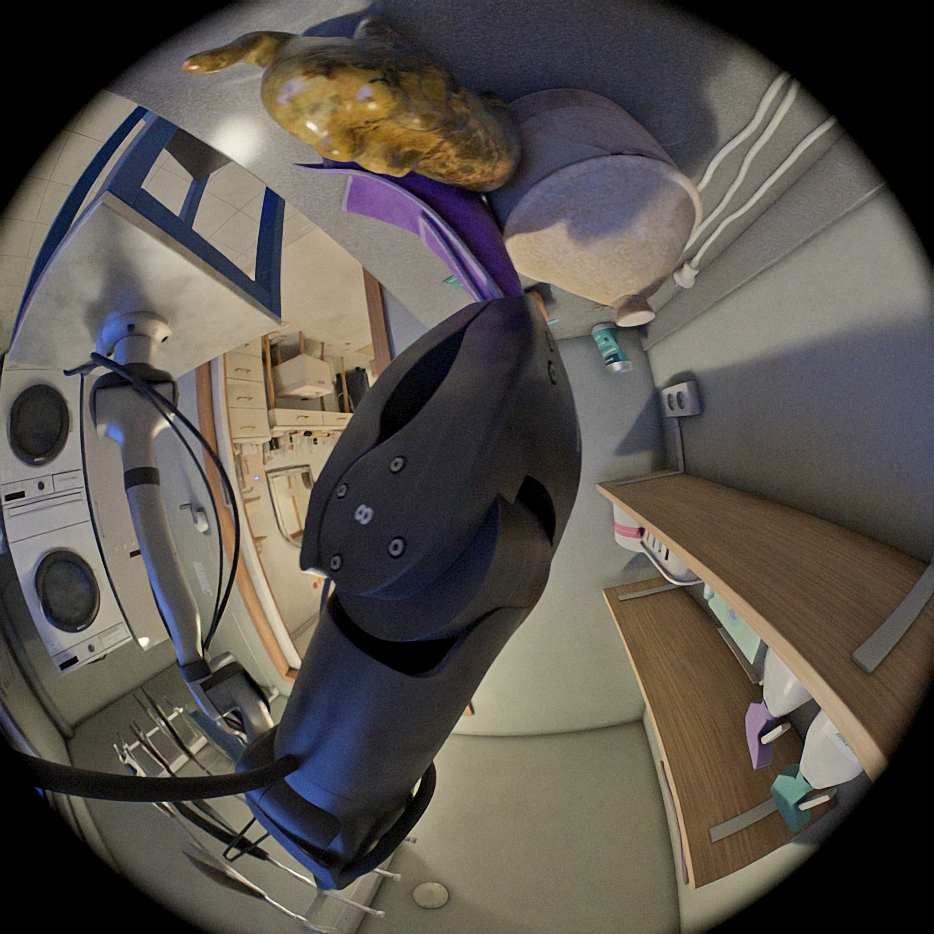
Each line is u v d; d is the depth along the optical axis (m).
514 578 0.077
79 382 0.663
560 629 0.789
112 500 0.901
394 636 0.069
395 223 0.167
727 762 0.137
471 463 0.063
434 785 0.078
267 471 2.015
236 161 0.079
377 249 0.244
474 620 0.072
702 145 0.071
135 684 0.899
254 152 0.080
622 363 0.571
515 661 0.839
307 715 0.066
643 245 0.107
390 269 0.288
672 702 0.294
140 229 0.083
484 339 0.085
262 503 1.917
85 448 0.733
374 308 0.770
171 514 1.246
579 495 0.728
